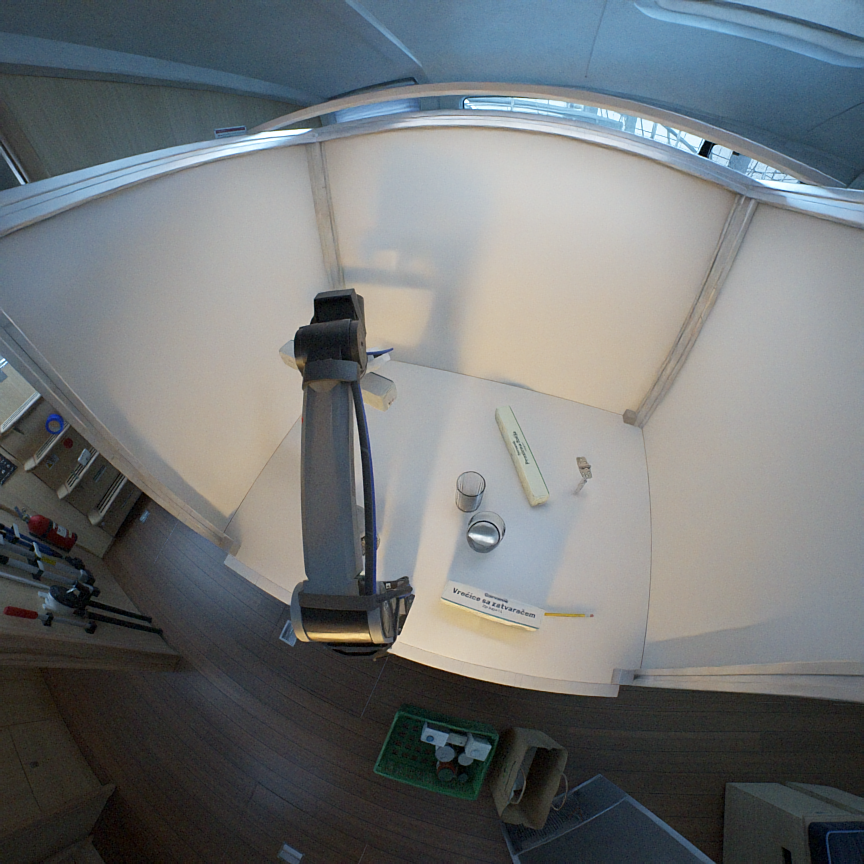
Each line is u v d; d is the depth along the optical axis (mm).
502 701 945
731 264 412
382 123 465
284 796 603
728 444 427
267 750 736
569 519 715
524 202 569
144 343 379
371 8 297
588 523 704
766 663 167
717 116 404
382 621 227
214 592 1213
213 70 393
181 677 878
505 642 539
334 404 280
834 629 120
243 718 818
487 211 617
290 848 463
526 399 982
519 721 874
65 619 488
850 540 135
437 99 785
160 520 1443
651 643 462
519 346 899
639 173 401
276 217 575
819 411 207
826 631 127
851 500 144
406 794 663
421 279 831
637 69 383
